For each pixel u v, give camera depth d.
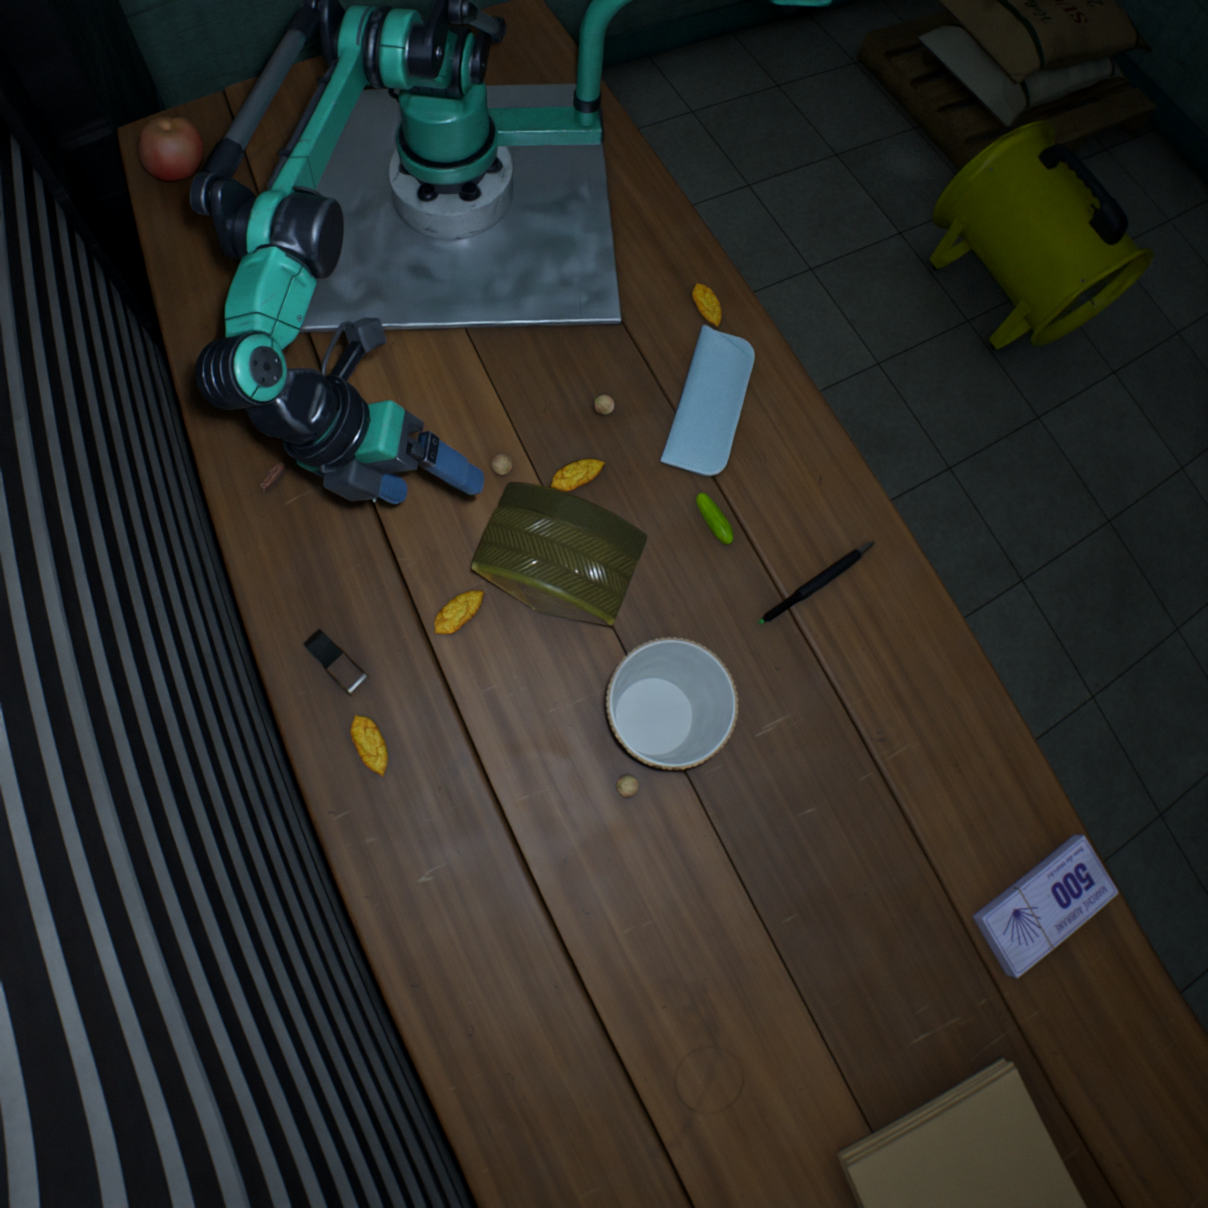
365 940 0.632
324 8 0.591
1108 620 1.654
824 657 0.754
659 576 0.792
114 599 0.745
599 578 0.705
